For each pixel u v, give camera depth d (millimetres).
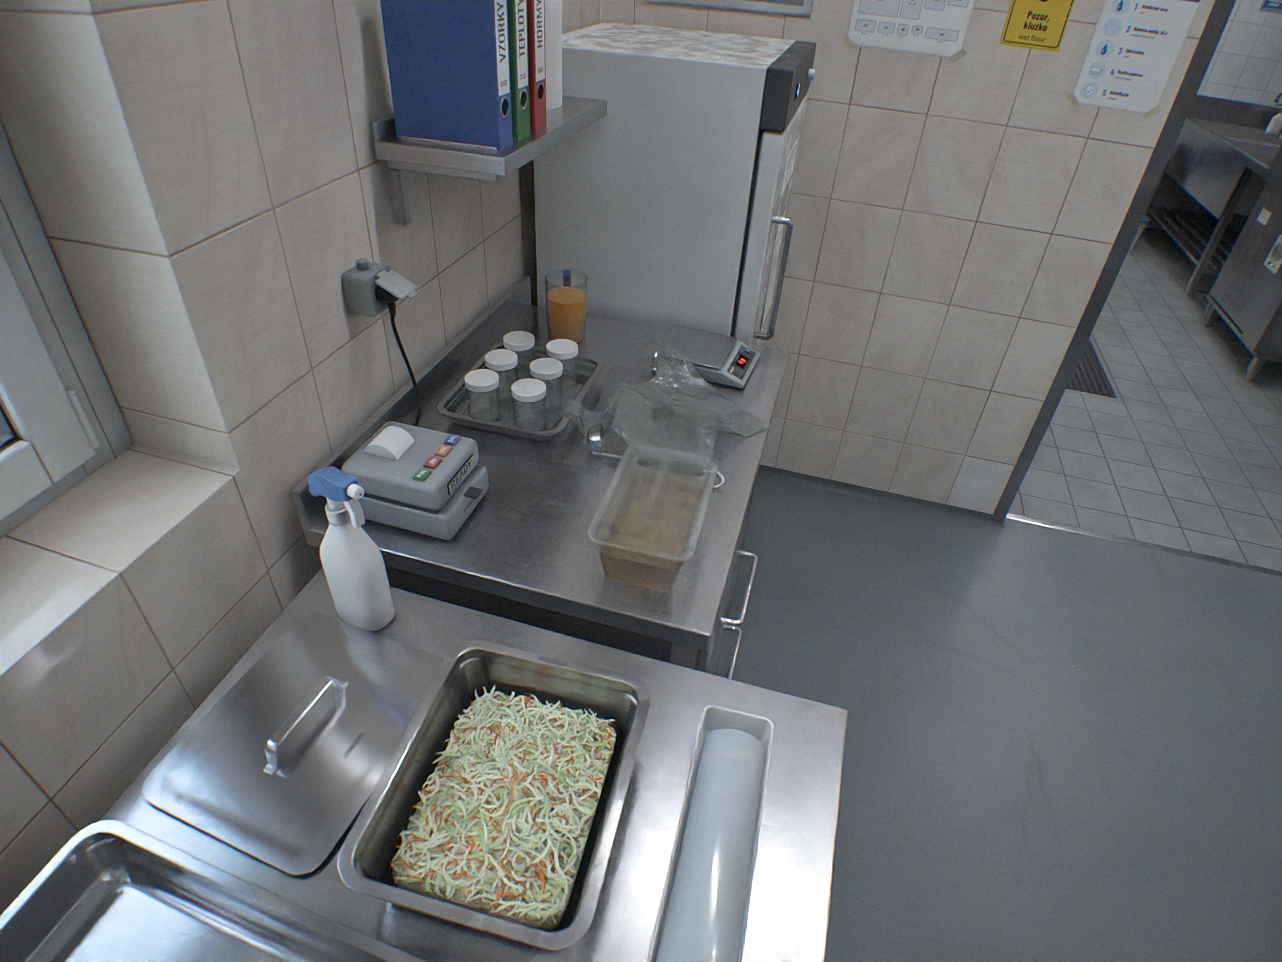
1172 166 5125
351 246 1218
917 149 2030
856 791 1814
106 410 1052
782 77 1471
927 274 2224
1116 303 4434
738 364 1667
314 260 1136
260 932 731
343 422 1308
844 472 2729
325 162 1108
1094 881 1653
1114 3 1707
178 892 755
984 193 2046
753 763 931
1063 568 2503
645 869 822
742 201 1641
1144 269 4965
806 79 1793
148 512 995
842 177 2131
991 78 1878
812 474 2775
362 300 1224
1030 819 1772
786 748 955
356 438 1278
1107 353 3866
